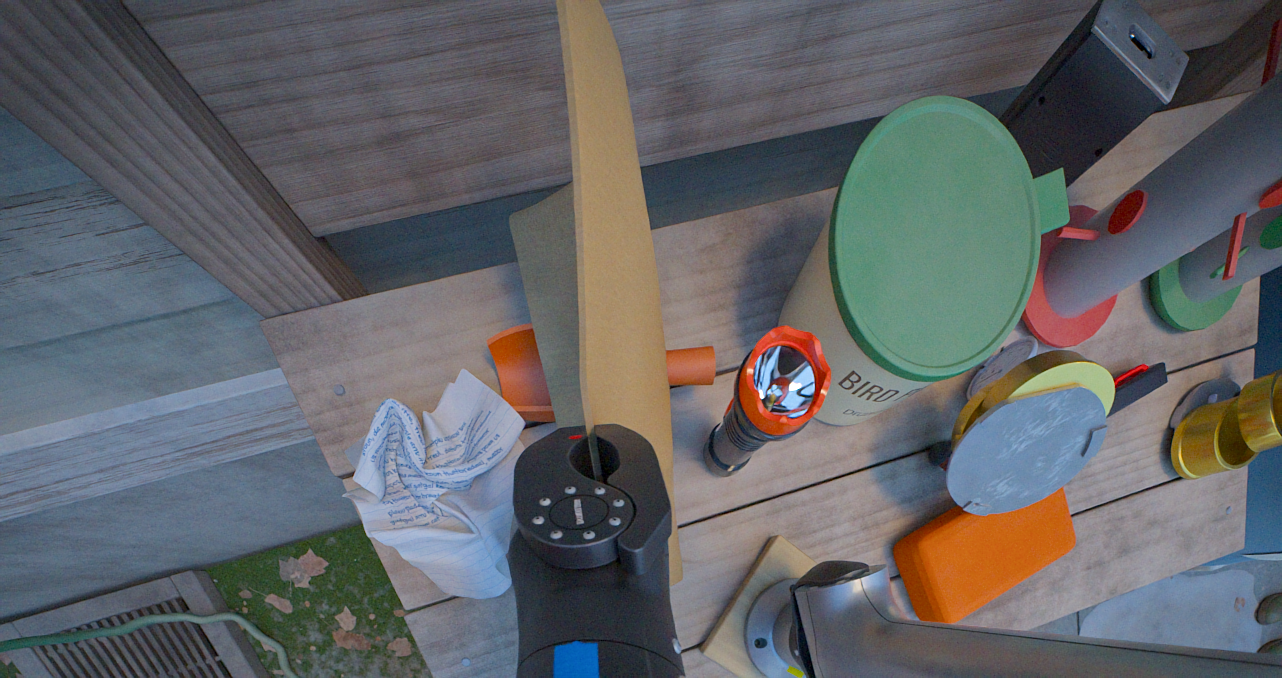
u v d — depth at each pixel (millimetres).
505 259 457
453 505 344
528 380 341
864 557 432
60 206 298
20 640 762
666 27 247
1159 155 402
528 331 306
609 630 137
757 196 483
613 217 206
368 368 324
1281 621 1714
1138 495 477
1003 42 321
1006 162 268
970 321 284
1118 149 394
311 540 1045
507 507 337
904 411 408
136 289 362
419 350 328
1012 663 169
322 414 325
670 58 263
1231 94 405
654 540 154
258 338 452
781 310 369
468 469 312
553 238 295
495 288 329
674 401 369
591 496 165
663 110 291
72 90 177
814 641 303
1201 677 117
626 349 240
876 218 261
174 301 380
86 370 426
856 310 268
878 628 260
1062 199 277
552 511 159
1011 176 270
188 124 200
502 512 334
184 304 385
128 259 340
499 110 261
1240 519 511
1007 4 295
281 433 592
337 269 326
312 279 292
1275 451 520
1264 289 492
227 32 197
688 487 386
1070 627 1527
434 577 334
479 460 315
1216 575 1599
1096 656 144
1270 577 1654
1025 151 323
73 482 553
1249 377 471
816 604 288
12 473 502
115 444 510
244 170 237
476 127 266
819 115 331
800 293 316
